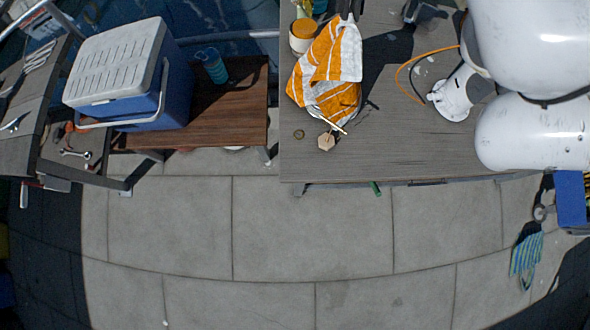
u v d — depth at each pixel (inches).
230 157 54.55
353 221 51.05
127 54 24.24
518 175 43.02
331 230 50.68
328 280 48.12
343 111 20.52
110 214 51.29
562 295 41.07
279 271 48.71
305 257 49.39
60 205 51.51
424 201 51.74
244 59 40.37
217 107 38.25
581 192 29.87
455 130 21.77
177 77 32.36
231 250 49.77
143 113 30.14
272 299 47.20
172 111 31.84
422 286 47.03
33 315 40.75
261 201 52.24
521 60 3.80
